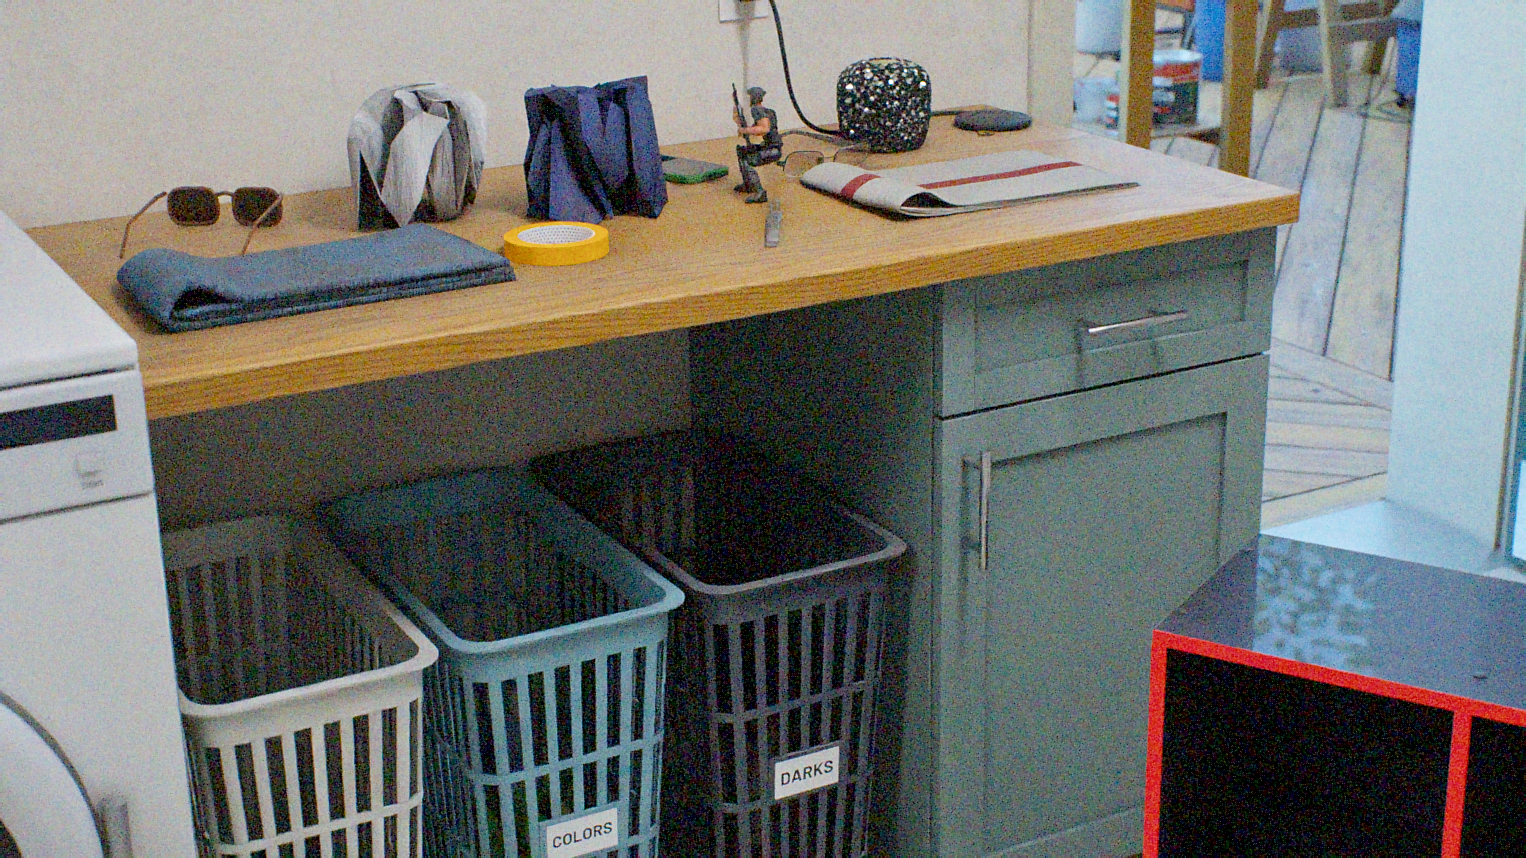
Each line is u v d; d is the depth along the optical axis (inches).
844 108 108.56
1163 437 101.62
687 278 87.58
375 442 108.34
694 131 112.07
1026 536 99.30
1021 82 120.91
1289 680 95.59
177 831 77.04
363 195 95.67
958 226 94.63
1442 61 150.19
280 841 87.35
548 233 92.99
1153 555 103.34
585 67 108.22
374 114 97.27
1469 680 80.74
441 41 104.31
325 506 103.81
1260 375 103.03
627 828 95.51
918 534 98.13
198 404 77.28
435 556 107.63
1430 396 156.58
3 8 94.49
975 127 112.86
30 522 71.53
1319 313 208.05
